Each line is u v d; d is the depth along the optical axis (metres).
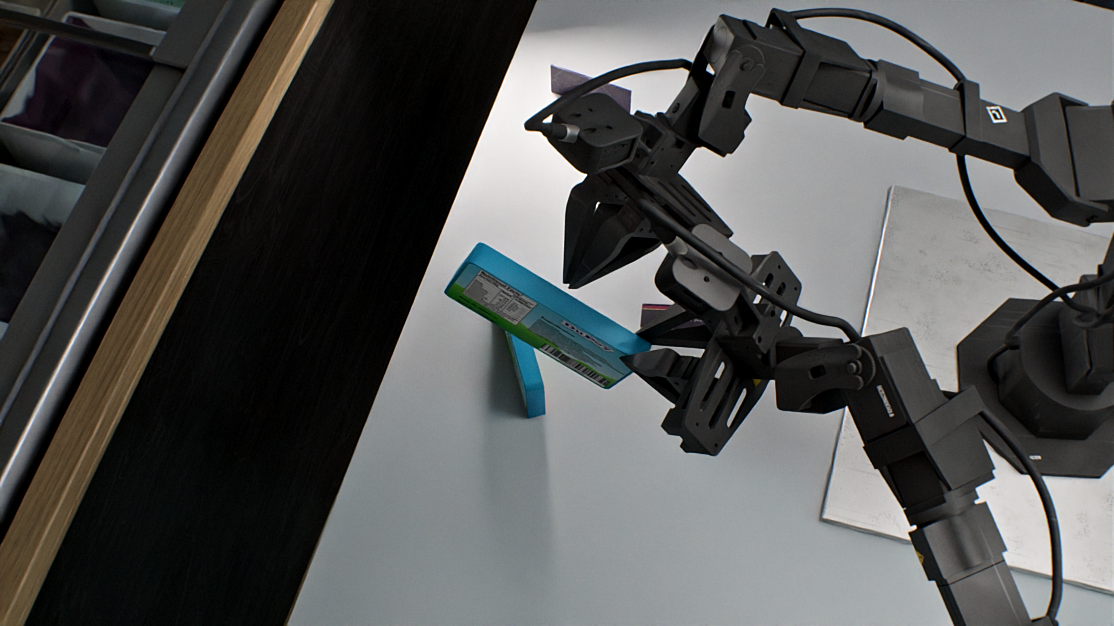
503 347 1.338
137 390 1.150
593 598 1.213
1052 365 1.216
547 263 1.384
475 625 1.202
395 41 1.589
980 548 0.739
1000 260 1.366
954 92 0.897
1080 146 0.921
